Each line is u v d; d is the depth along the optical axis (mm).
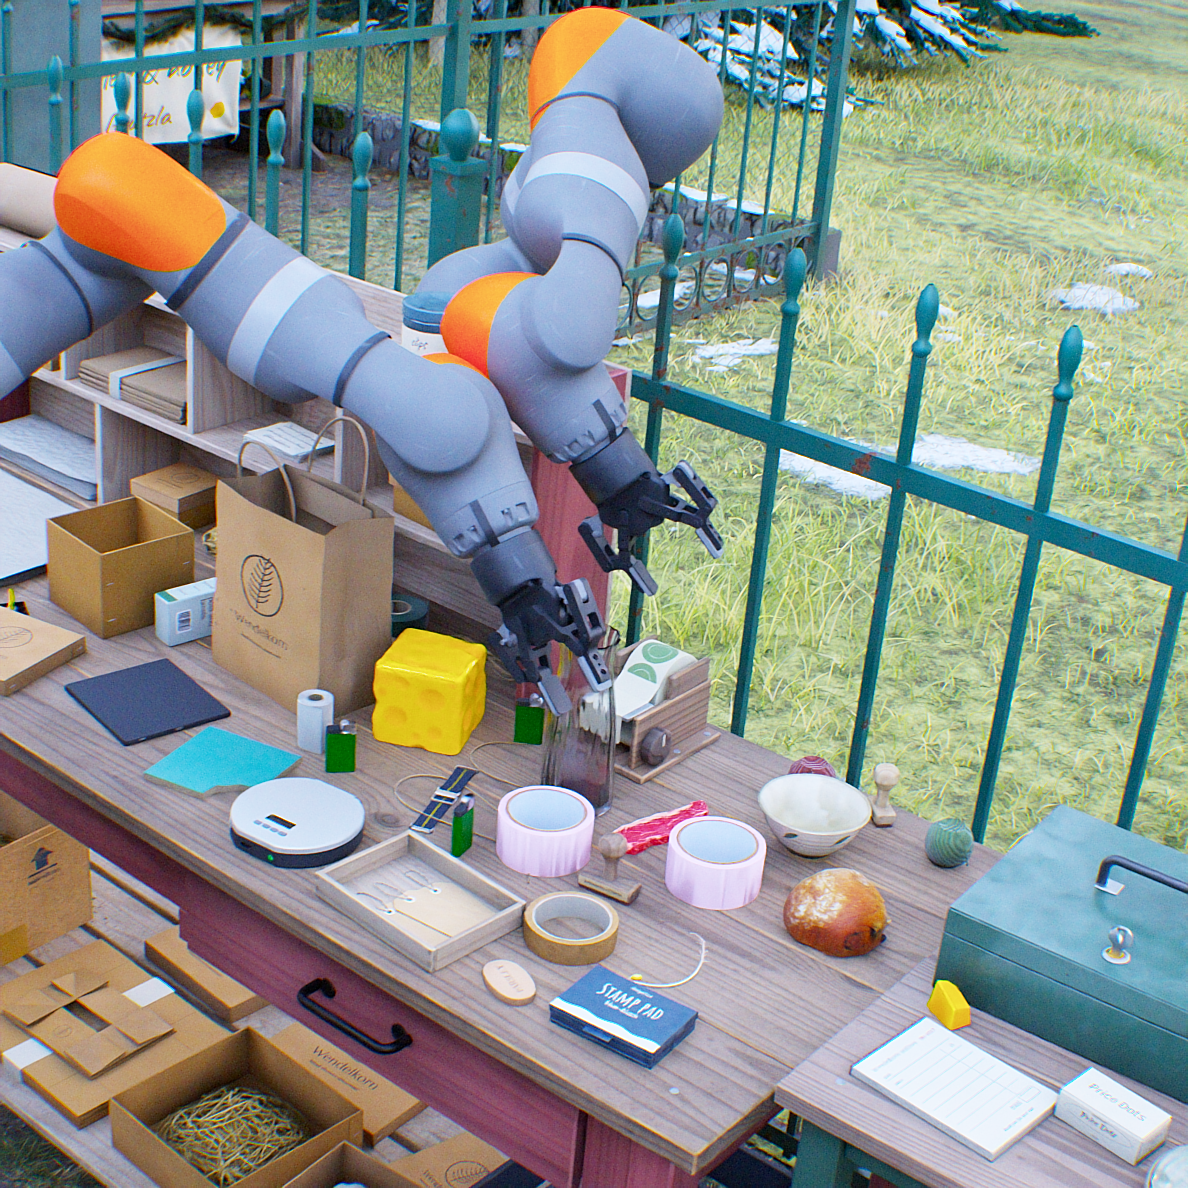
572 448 1920
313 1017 1915
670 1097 1636
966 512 2280
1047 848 1771
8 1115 2743
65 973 2657
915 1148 1510
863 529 4755
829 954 1848
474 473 1807
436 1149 2410
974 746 4016
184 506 2586
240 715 2172
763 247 6809
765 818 1985
